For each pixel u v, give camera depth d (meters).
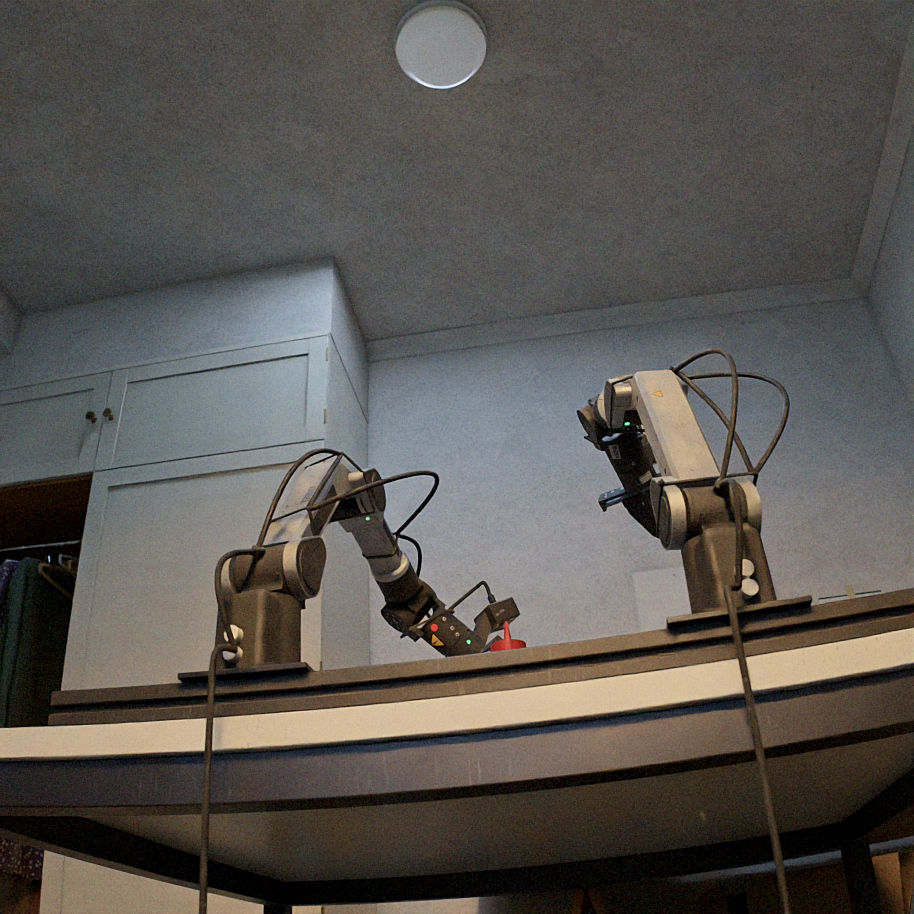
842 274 3.250
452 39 2.243
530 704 0.737
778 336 3.239
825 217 2.997
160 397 2.818
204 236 2.929
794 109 2.601
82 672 2.330
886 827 1.344
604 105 2.581
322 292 2.966
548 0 2.274
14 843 2.379
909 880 1.692
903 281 2.894
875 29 2.345
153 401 2.813
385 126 2.609
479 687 0.765
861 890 1.464
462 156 2.724
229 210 2.842
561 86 2.518
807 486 2.895
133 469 2.669
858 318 3.228
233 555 0.856
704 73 2.488
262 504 2.539
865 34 2.361
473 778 0.721
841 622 0.740
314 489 1.059
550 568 2.888
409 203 2.875
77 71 2.337
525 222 2.975
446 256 3.091
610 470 3.047
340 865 1.462
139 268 3.027
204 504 2.569
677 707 0.723
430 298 3.267
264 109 2.521
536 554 2.922
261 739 0.761
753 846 1.552
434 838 1.235
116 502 2.622
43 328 3.110
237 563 0.909
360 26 2.313
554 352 3.352
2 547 2.924
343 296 3.139
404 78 2.468
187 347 2.932
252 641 0.825
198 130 2.562
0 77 2.315
